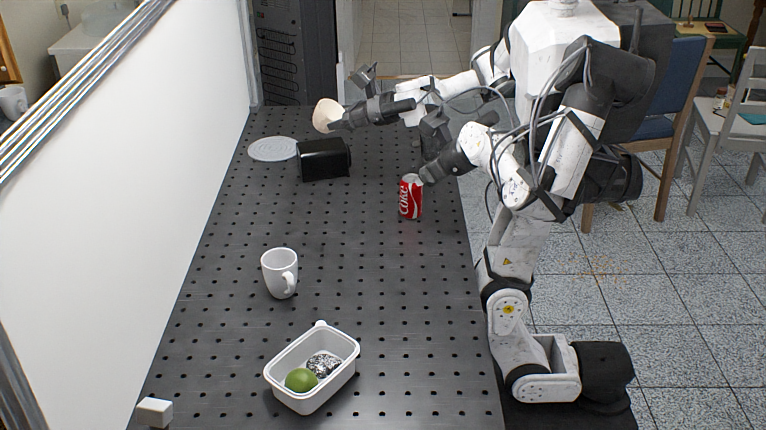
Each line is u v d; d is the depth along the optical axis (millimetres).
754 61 2674
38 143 882
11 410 843
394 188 1956
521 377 1923
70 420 1023
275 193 1943
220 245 1729
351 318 1486
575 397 1959
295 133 2273
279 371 1314
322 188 1963
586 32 1321
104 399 1148
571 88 1242
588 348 1975
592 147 1239
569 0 1371
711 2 4281
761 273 2813
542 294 2722
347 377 1325
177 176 1569
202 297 1555
